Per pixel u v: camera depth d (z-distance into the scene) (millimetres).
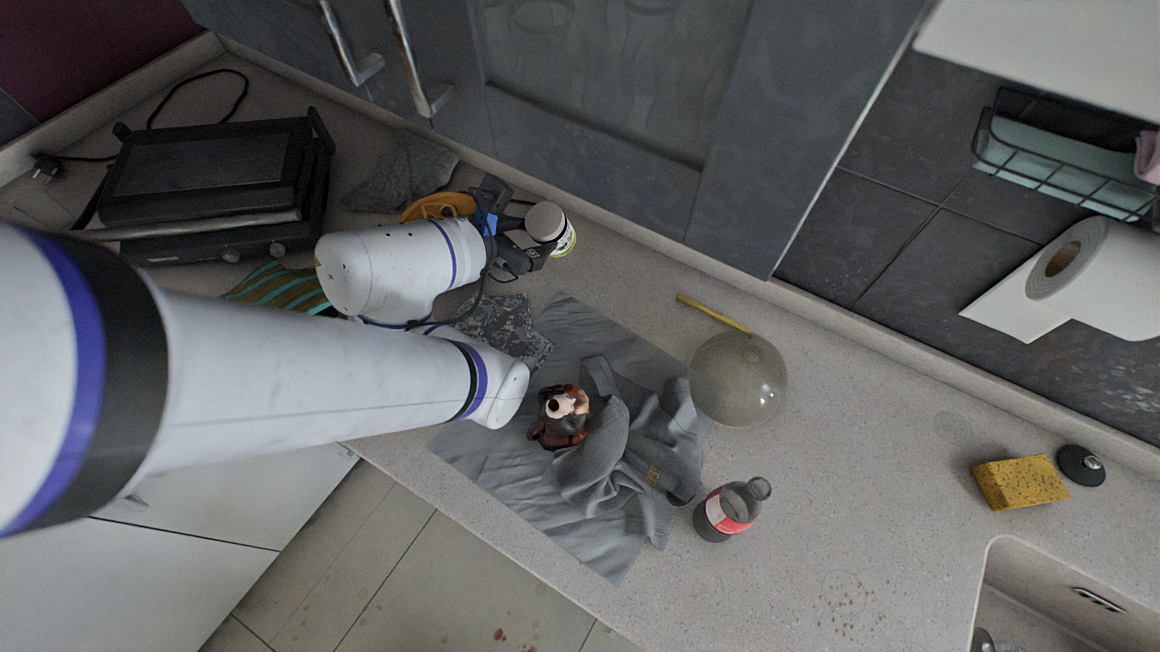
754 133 315
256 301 826
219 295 858
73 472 182
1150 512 714
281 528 1367
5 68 936
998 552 739
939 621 644
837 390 800
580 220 968
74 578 899
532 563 671
